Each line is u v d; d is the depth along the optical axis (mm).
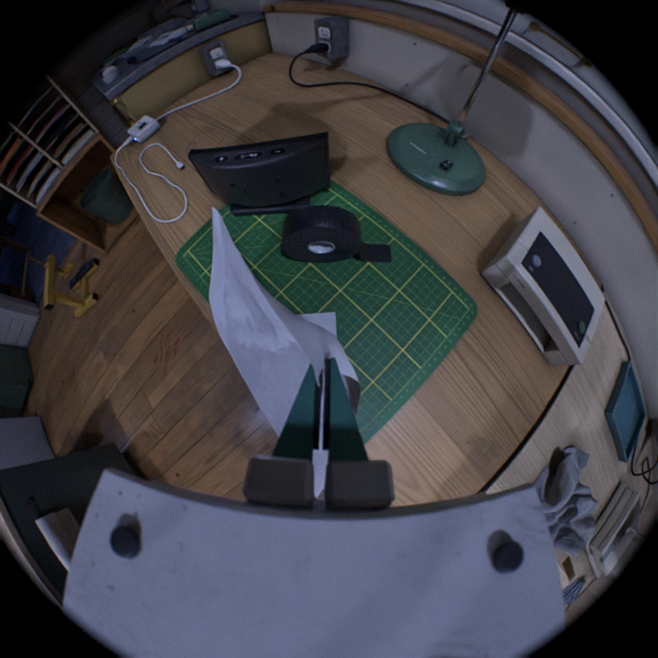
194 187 332
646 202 109
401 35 209
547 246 222
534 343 272
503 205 302
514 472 250
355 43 278
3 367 799
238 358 236
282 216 310
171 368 1052
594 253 257
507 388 267
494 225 298
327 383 83
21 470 328
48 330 1149
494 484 250
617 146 108
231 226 312
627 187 120
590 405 250
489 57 124
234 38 314
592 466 231
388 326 283
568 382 260
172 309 1090
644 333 202
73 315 1141
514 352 273
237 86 379
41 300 1192
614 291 249
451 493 253
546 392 262
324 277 295
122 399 1045
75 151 571
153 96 341
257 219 311
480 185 295
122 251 1168
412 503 255
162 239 321
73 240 1240
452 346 276
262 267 301
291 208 300
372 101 345
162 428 1015
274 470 52
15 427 753
